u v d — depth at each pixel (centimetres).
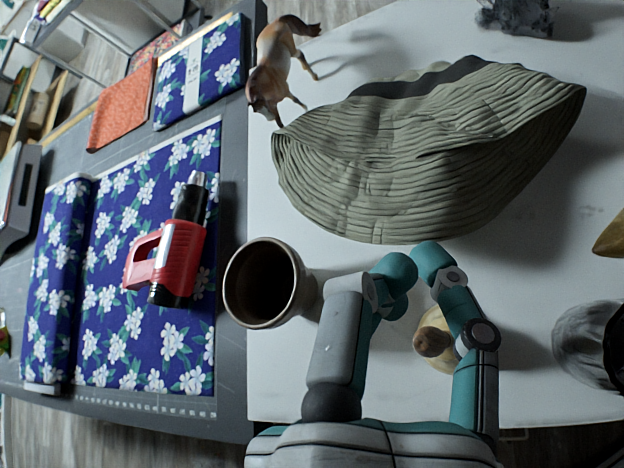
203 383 58.3
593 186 35.8
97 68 349.5
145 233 76.5
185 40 90.5
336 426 9.6
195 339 61.6
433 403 38.3
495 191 36.9
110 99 102.0
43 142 126.1
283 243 41.7
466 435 9.5
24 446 251.9
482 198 35.9
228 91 73.6
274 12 223.0
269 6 227.6
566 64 40.0
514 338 36.1
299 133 43.5
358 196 38.9
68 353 79.7
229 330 58.6
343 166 40.8
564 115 36.8
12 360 97.8
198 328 61.9
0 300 112.9
